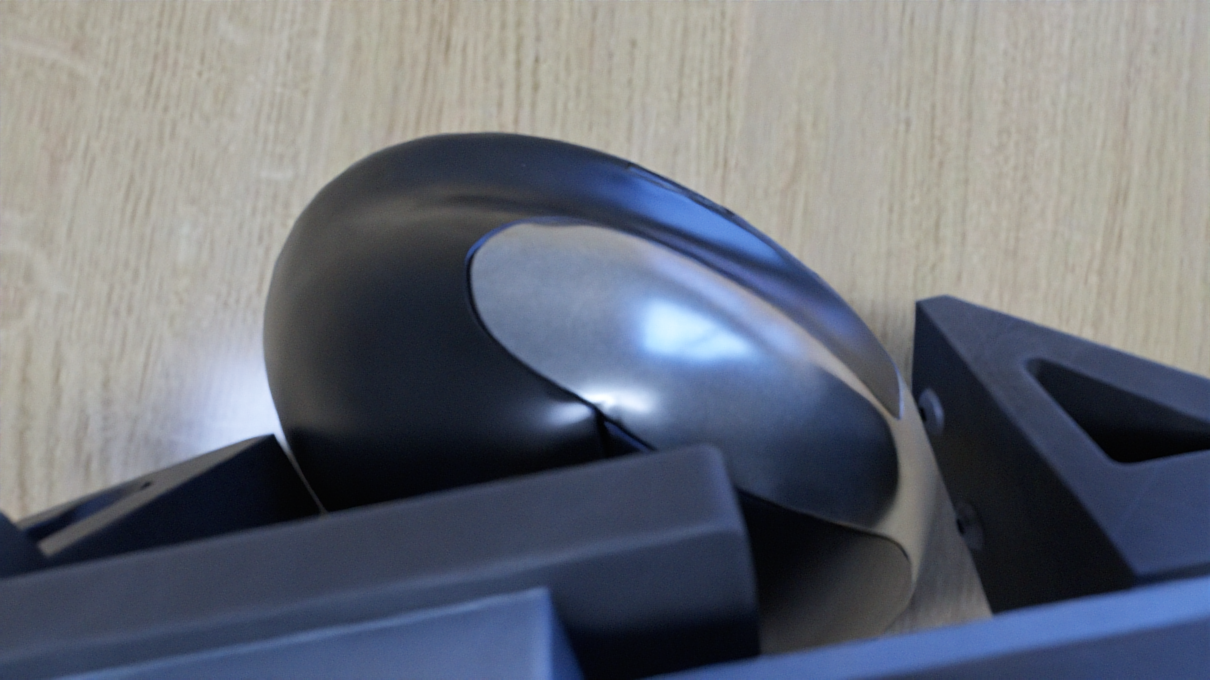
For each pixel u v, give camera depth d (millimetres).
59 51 130
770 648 92
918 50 142
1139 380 80
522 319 80
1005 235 142
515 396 78
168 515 80
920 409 102
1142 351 144
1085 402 84
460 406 80
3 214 129
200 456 99
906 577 106
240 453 96
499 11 136
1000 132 143
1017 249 142
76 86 131
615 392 76
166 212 131
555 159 117
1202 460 70
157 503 79
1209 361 145
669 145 138
